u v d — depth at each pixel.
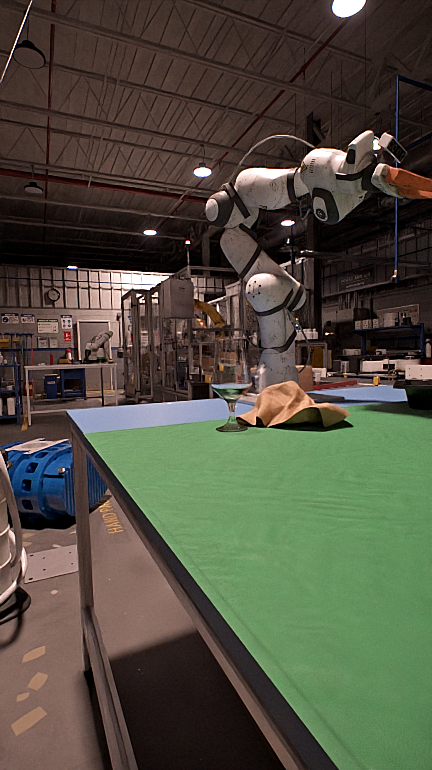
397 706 0.169
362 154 0.895
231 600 0.245
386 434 0.719
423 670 0.188
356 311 10.455
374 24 6.020
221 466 0.540
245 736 1.012
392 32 6.180
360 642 0.207
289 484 0.458
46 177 9.136
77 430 0.920
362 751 0.150
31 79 7.002
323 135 8.000
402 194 0.909
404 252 9.518
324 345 5.249
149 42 5.204
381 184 0.874
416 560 0.286
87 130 8.603
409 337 9.509
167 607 1.539
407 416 0.909
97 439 0.742
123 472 0.524
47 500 2.242
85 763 0.956
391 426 0.794
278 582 0.263
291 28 6.051
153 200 12.430
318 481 0.466
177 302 5.381
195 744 0.995
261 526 0.349
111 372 12.102
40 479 2.234
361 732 0.158
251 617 0.228
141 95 7.440
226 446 0.658
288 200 1.195
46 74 6.889
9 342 11.012
